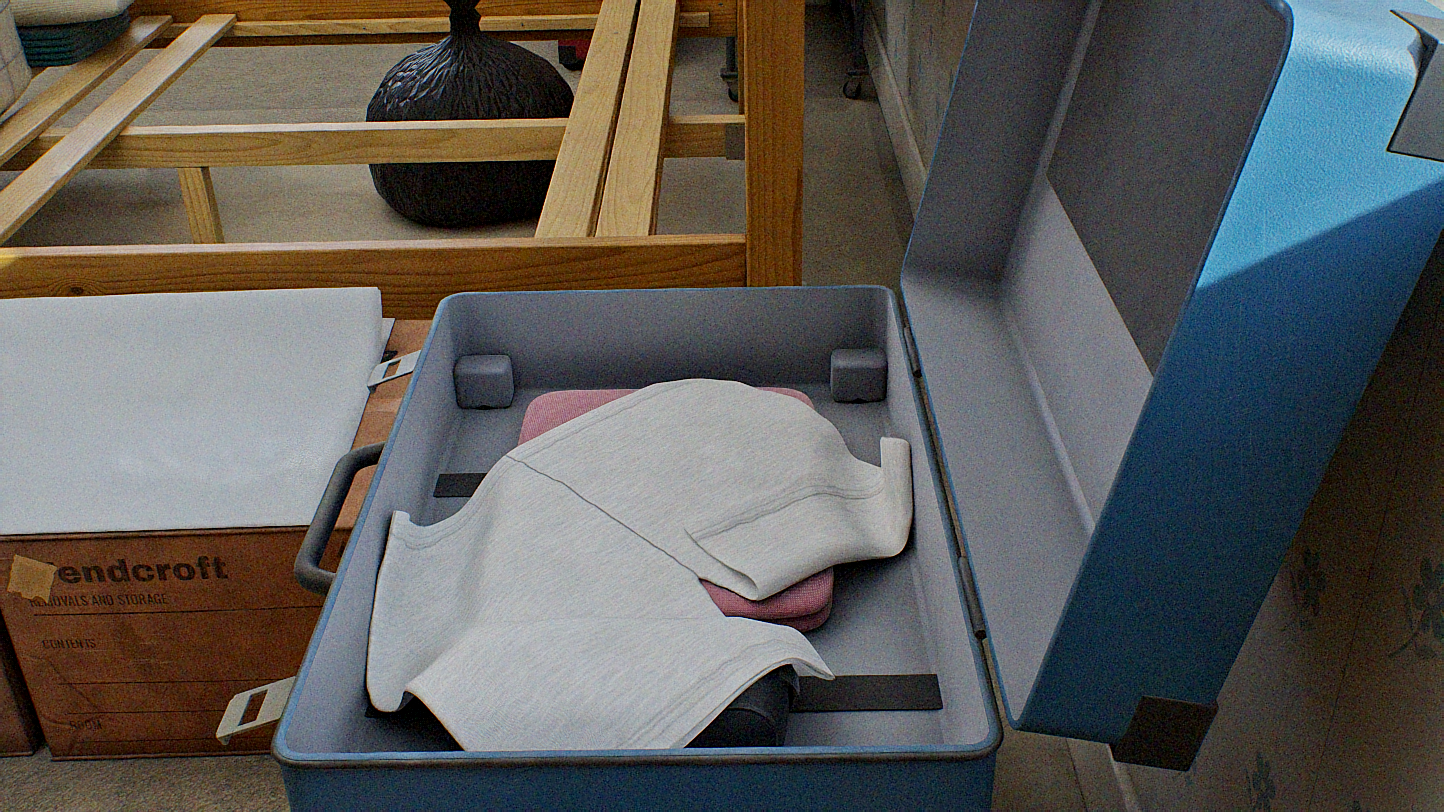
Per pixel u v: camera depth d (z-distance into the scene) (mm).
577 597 954
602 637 845
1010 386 1066
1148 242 888
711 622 862
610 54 2624
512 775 744
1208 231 802
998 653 787
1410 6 604
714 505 1040
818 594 960
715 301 1212
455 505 1108
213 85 3625
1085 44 1092
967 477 942
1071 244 1047
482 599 964
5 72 2453
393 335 1764
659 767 741
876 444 1171
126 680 1504
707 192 2934
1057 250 1077
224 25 2991
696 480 1067
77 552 1422
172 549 1422
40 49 2733
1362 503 840
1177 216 850
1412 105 560
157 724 1536
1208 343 615
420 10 3063
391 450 998
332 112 3423
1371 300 604
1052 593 846
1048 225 1110
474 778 745
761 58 1671
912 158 2785
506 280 1840
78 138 2399
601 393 1196
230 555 1428
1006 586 843
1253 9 791
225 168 3114
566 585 965
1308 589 922
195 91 3586
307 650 815
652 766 741
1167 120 890
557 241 1825
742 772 742
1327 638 893
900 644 955
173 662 1492
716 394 1181
